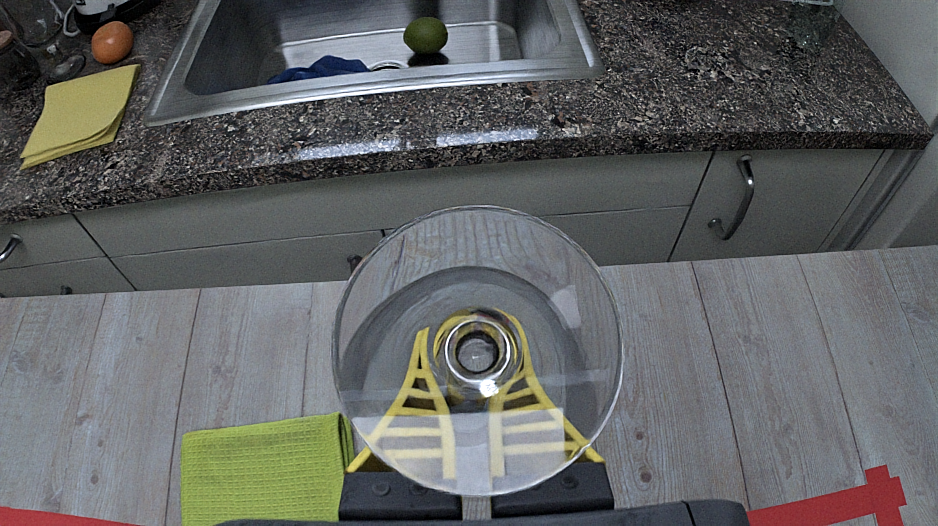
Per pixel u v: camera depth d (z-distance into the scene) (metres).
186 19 0.715
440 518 0.130
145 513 0.397
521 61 0.614
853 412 0.431
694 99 0.582
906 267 0.513
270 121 0.576
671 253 0.822
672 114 0.568
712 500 0.122
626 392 0.455
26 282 0.723
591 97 0.583
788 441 0.423
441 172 0.634
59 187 0.541
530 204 0.695
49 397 0.451
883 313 0.484
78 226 0.635
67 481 0.407
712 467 0.416
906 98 0.602
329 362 0.475
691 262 0.523
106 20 0.675
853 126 0.566
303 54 0.917
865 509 0.382
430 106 0.579
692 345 0.476
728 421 0.436
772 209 0.745
